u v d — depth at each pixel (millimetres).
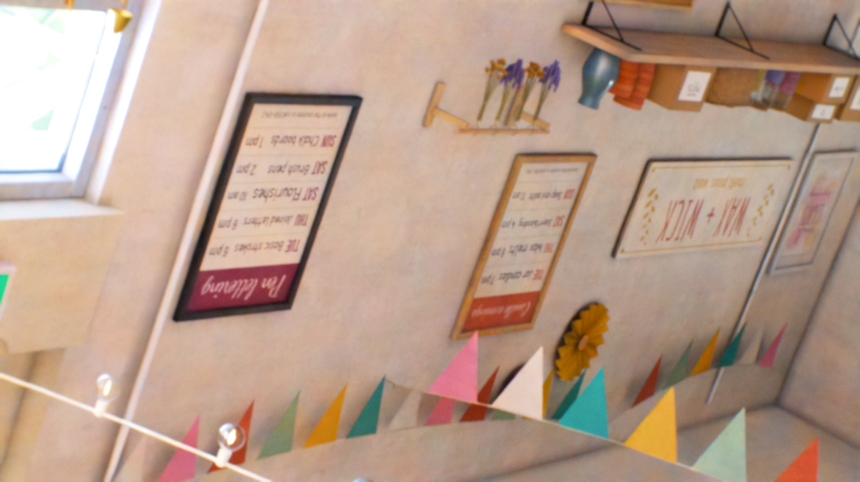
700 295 8389
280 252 5897
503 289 7033
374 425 6655
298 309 6113
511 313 7152
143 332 5566
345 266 6215
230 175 5538
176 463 5863
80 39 5191
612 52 6535
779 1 7812
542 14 6498
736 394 9158
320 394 6410
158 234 5439
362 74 5864
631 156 7389
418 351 6777
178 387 5800
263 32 5429
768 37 7869
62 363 5351
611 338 7897
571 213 7177
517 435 7612
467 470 7413
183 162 5394
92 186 5196
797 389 9531
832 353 9437
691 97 6991
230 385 6000
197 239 5581
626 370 8129
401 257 6446
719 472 6202
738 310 8770
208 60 5299
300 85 5655
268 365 6113
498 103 6515
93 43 5112
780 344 9323
